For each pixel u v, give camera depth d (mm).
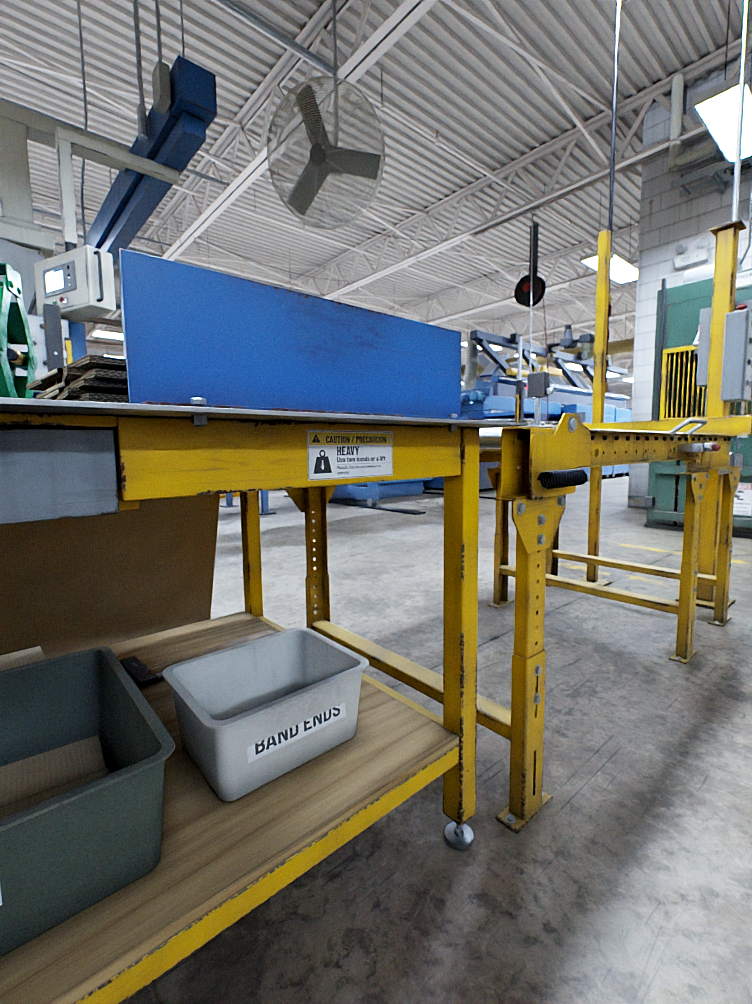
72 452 451
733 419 2065
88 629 1554
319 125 3817
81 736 902
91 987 495
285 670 1038
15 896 513
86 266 3082
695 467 1761
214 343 525
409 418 641
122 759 788
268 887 635
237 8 3529
